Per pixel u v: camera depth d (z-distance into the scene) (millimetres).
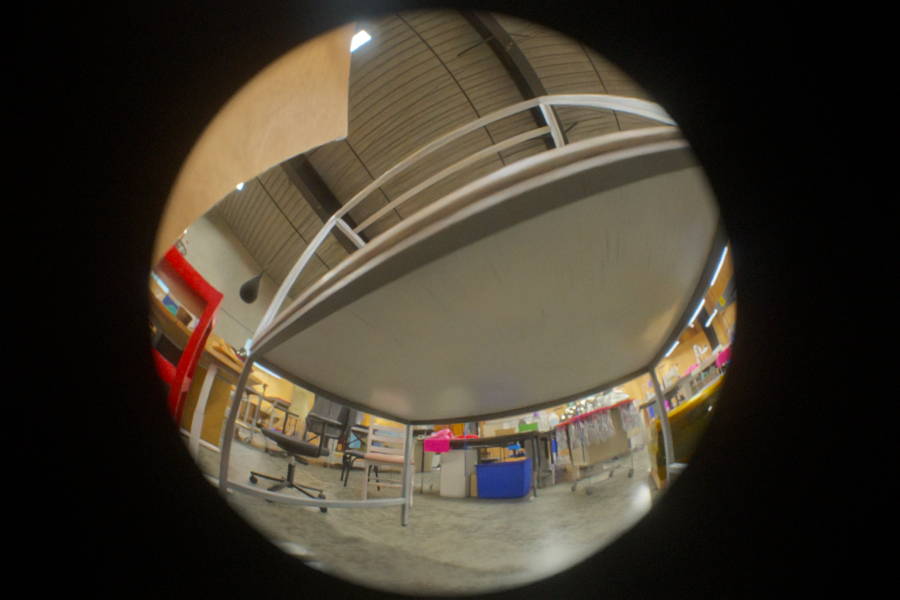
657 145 103
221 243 5266
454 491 1769
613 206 198
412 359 522
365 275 265
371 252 277
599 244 247
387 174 1076
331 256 6622
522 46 1967
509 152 4107
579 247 255
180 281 330
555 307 357
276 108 170
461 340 445
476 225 209
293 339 486
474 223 207
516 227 243
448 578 264
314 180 4627
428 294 339
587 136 3303
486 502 1400
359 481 2062
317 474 1767
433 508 1249
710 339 3437
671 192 150
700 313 4148
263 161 207
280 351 563
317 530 456
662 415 503
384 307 367
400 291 335
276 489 622
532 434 1762
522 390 733
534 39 1722
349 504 636
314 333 451
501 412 1026
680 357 4384
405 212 5432
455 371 575
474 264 291
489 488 1611
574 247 256
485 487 1639
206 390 510
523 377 622
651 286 298
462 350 479
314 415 1004
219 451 751
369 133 3960
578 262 276
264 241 6206
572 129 3301
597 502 680
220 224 5192
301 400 2479
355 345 481
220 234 5212
